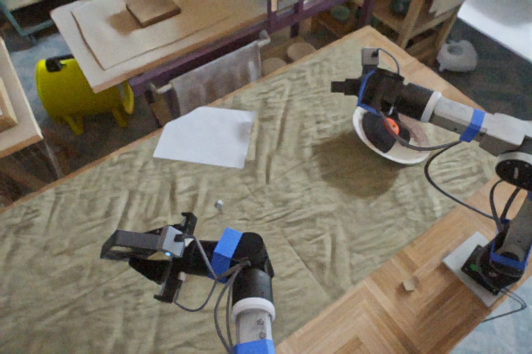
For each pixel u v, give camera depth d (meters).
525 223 0.638
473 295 0.822
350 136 1.080
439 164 1.018
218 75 1.234
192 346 0.778
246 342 0.416
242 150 1.060
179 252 0.532
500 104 2.154
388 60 1.261
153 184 1.005
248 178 1.008
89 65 1.162
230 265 0.521
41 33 2.647
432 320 0.795
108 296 0.840
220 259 0.515
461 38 2.496
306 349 0.770
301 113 1.134
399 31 1.893
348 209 0.948
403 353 0.761
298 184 0.993
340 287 0.839
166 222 0.941
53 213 0.963
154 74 1.170
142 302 0.831
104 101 1.905
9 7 2.288
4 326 0.810
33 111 2.218
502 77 2.278
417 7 1.733
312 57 1.277
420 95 0.600
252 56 1.270
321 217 0.937
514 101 2.164
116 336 0.793
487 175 0.994
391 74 0.620
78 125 2.096
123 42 1.220
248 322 0.440
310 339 0.781
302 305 0.819
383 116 0.636
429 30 2.223
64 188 1.005
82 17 1.305
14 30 2.675
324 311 0.811
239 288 0.473
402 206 0.949
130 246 0.541
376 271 0.858
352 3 2.417
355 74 1.225
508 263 0.712
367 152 1.046
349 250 0.887
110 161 1.052
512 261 0.700
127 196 0.986
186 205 0.967
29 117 1.066
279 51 2.098
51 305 0.832
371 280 0.846
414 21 1.813
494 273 0.785
